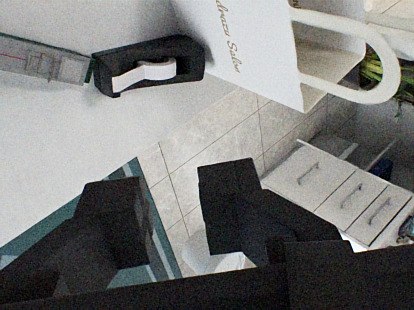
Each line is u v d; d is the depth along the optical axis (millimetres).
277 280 56
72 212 1547
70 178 583
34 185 548
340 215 1994
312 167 2219
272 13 436
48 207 578
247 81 564
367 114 2819
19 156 517
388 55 362
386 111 2684
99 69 517
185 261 2148
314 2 566
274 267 59
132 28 553
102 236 93
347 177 2173
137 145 643
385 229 1885
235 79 584
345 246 59
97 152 596
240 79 574
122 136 616
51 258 80
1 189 519
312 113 2477
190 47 561
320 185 2163
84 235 88
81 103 547
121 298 58
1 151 499
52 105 520
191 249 2090
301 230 75
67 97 529
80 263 87
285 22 431
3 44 408
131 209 92
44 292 71
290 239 73
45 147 537
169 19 588
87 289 90
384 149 2694
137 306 55
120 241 96
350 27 372
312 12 394
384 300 50
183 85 657
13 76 473
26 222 563
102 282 95
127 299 57
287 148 2444
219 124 1929
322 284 52
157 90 625
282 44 458
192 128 1815
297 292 51
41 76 447
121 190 99
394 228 1885
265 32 466
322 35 597
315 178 2207
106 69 495
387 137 2796
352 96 430
